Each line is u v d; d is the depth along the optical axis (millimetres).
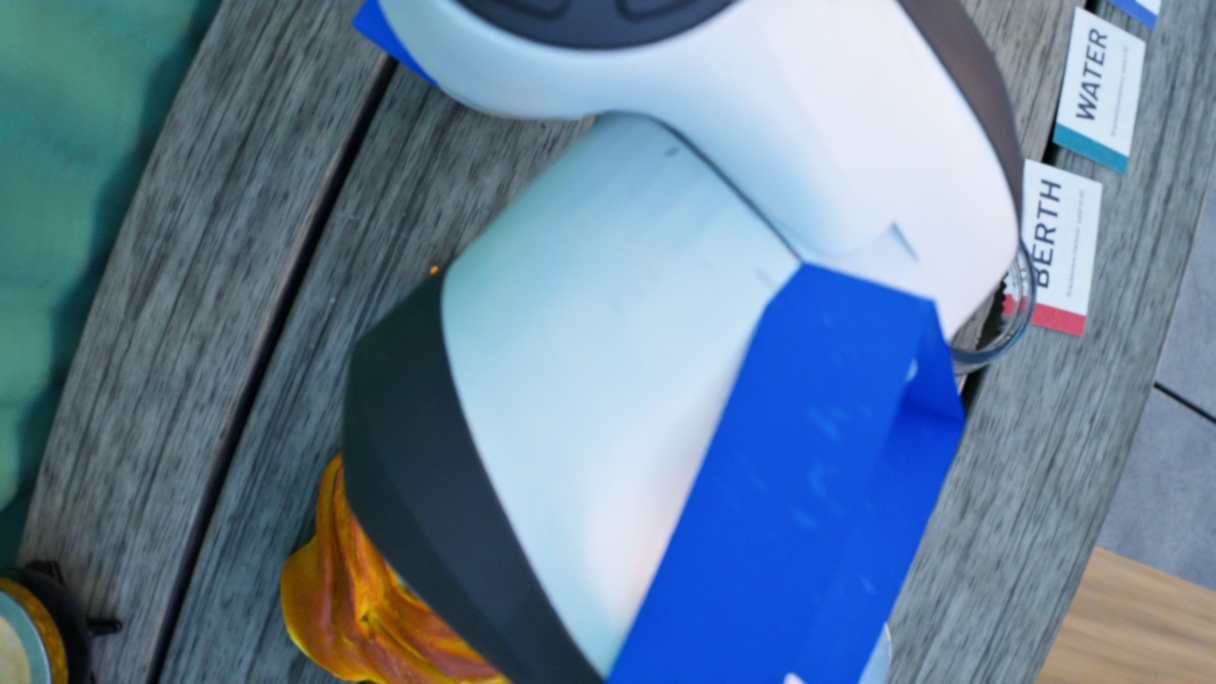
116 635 536
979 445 537
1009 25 545
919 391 235
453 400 201
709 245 195
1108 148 541
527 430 197
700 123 174
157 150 547
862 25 173
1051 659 673
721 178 197
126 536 539
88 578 538
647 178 203
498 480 197
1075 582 533
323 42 548
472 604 194
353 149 565
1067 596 533
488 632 195
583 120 545
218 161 546
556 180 219
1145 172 541
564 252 205
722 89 164
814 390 184
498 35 151
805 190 183
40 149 468
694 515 186
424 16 162
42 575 484
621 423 196
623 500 196
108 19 480
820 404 183
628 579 193
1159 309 538
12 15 394
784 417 185
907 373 177
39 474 541
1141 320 538
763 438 186
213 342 542
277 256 544
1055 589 533
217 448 541
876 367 180
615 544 194
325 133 546
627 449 196
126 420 541
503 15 149
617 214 202
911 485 238
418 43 186
